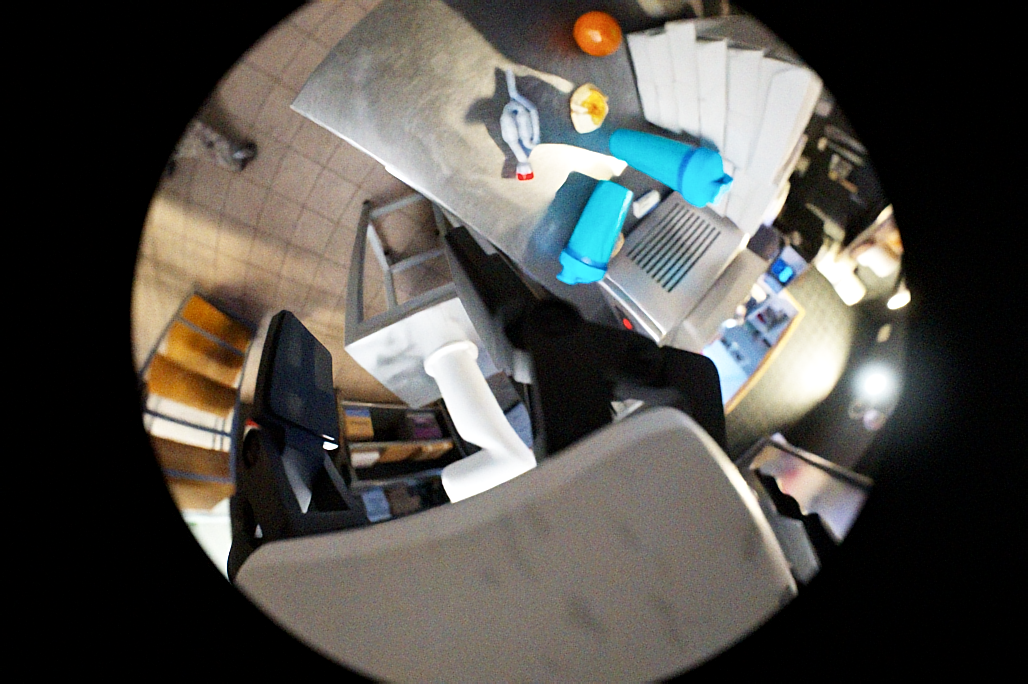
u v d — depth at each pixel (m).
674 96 0.157
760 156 0.115
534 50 0.125
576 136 0.247
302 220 0.639
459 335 0.458
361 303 0.408
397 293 1.280
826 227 0.488
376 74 0.090
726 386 3.626
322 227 0.733
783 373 0.828
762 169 0.127
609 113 0.227
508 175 0.261
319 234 0.744
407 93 0.123
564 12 0.083
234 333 0.592
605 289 0.493
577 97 0.189
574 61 0.146
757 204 0.215
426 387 0.536
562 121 0.221
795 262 0.622
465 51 0.107
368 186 0.747
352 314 0.362
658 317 0.398
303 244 0.714
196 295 0.343
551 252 0.416
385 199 0.844
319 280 0.895
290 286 0.787
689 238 0.385
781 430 0.726
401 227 1.002
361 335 0.332
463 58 0.113
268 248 0.584
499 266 0.063
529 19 0.088
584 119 0.215
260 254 0.566
